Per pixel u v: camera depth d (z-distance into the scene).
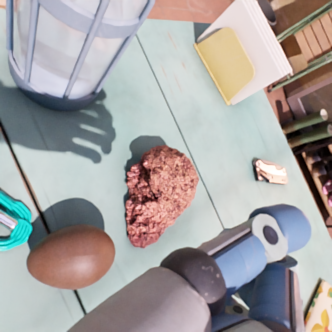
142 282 0.051
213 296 0.053
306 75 2.130
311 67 1.914
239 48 0.410
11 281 0.220
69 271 0.200
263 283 0.073
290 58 2.179
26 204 0.241
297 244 0.078
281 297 0.065
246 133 0.492
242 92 0.454
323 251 0.545
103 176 0.295
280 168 0.521
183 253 0.059
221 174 0.416
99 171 0.294
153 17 1.514
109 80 0.336
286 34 1.951
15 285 0.221
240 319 0.053
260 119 0.538
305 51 1.923
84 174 0.282
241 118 0.496
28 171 0.250
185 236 0.340
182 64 0.434
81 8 0.157
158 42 0.413
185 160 0.289
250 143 0.491
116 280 0.272
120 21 0.174
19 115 0.259
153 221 0.286
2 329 0.208
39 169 0.256
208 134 0.424
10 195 0.236
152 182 0.271
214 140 0.429
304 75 2.142
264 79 0.415
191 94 0.426
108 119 0.319
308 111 2.216
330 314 0.455
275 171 0.501
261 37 0.388
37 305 0.226
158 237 0.295
